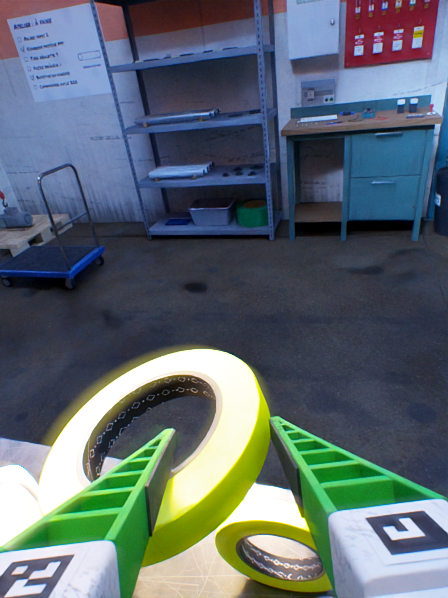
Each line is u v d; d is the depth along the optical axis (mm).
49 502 180
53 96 3616
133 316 2507
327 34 2706
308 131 2707
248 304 2471
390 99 2923
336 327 2161
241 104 3235
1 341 2434
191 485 160
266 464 1481
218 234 3391
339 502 101
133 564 97
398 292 2390
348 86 2968
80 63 3391
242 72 3105
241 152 3448
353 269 2702
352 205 2952
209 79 3195
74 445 210
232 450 168
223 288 2685
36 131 3861
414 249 2853
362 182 2843
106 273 3113
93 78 3431
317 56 2916
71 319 2565
